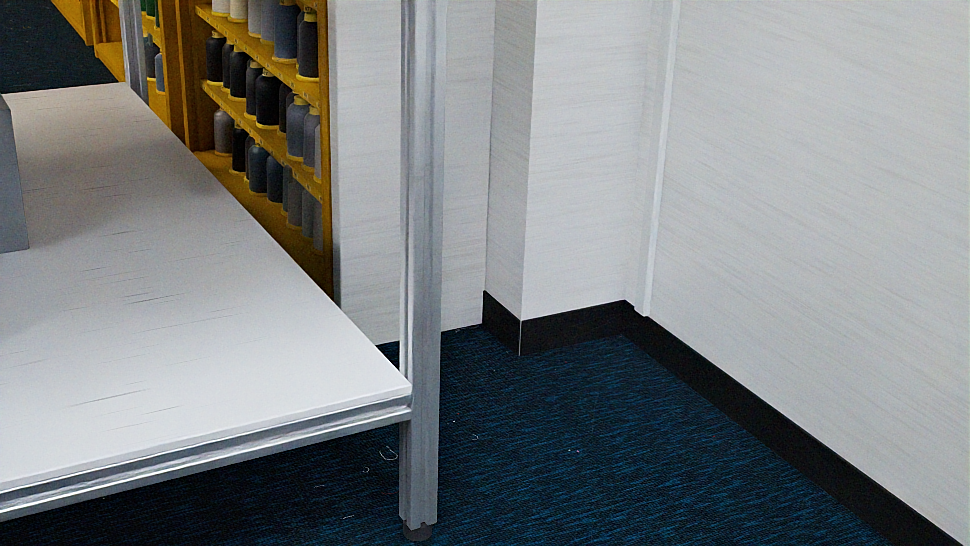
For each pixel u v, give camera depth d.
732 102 1.683
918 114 1.387
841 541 1.537
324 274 1.963
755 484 1.647
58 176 1.988
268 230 2.288
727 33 1.668
